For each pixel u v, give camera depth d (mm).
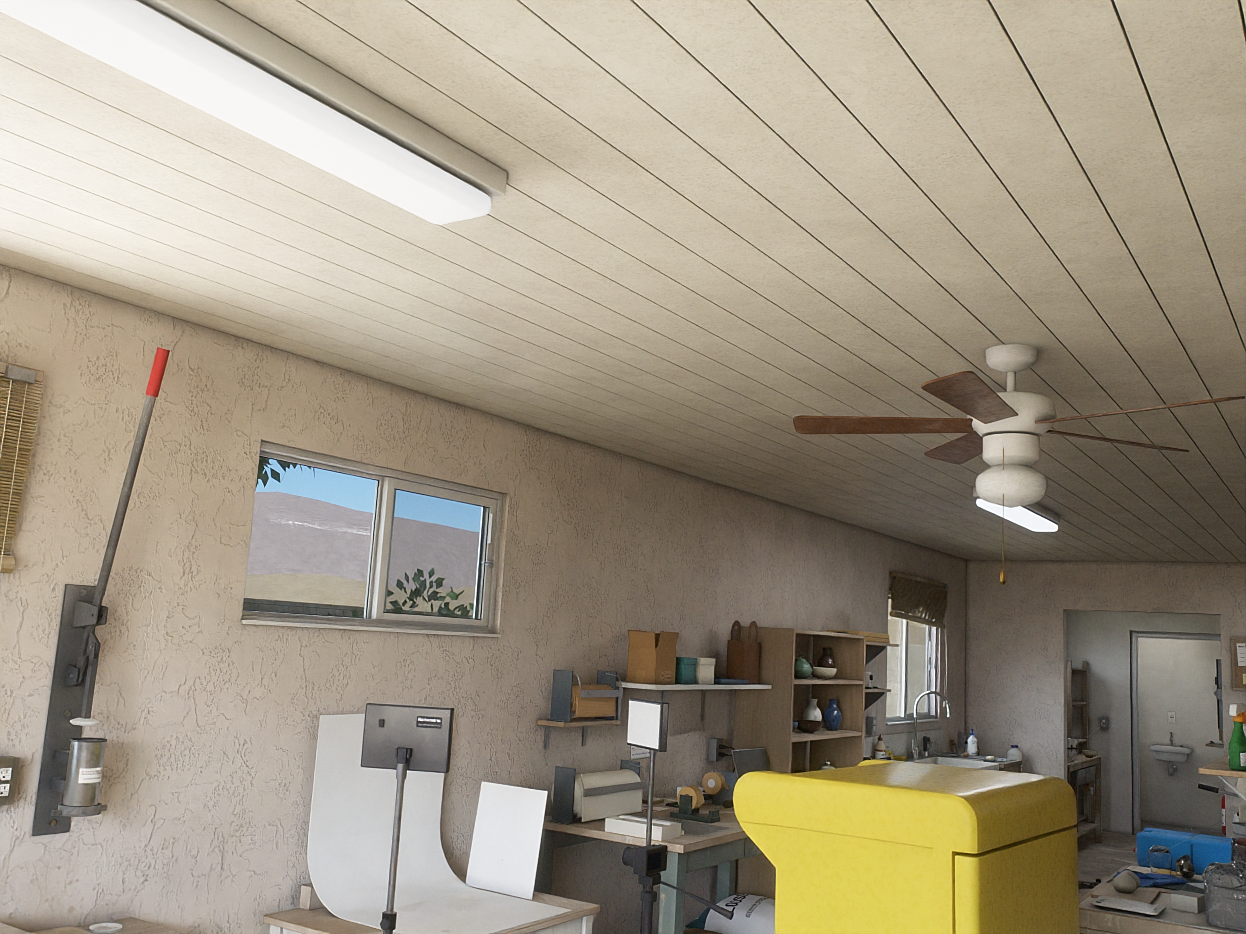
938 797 2789
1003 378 3476
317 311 3173
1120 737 11548
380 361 3728
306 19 1639
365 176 1952
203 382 3403
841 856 2932
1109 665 11716
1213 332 2885
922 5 1514
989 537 7946
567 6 1566
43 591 2967
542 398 4161
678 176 2114
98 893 3061
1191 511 6095
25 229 2624
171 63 1592
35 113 2004
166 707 3255
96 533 3097
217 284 2971
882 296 2750
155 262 2815
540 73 1756
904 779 3087
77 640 3032
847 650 6851
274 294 3032
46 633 2969
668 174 2107
